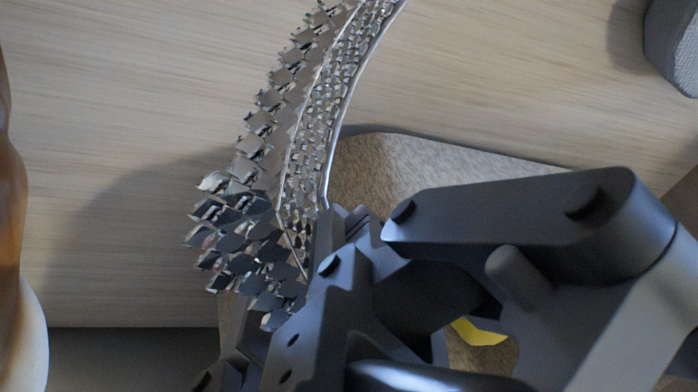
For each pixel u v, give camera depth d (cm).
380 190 28.4
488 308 12.5
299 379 9.5
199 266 14.3
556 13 30.0
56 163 28.0
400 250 12.4
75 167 28.5
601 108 35.9
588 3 30.1
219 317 35.4
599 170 8.7
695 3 28.7
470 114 33.2
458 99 32.2
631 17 31.5
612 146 38.8
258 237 15.7
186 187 31.3
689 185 50.1
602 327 7.8
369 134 30.8
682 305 8.1
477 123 33.9
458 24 28.8
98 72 25.4
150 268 34.8
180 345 40.3
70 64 24.8
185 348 40.3
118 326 37.7
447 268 12.4
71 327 37.9
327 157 18.2
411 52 29.2
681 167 42.7
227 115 28.8
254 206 15.5
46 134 26.8
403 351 11.9
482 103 32.9
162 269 35.2
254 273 15.5
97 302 35.6
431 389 8.2
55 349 36.7
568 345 8.1
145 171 29.8
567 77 33.3
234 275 15.0
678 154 41.5
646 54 32.9
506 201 10.0
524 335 8.8
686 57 30.8
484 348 46.8
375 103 30.8
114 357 37.9
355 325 11.2
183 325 39.5
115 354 38.1
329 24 16.1
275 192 16.5
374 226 16.0
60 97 25.8
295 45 15.1
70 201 29.8
